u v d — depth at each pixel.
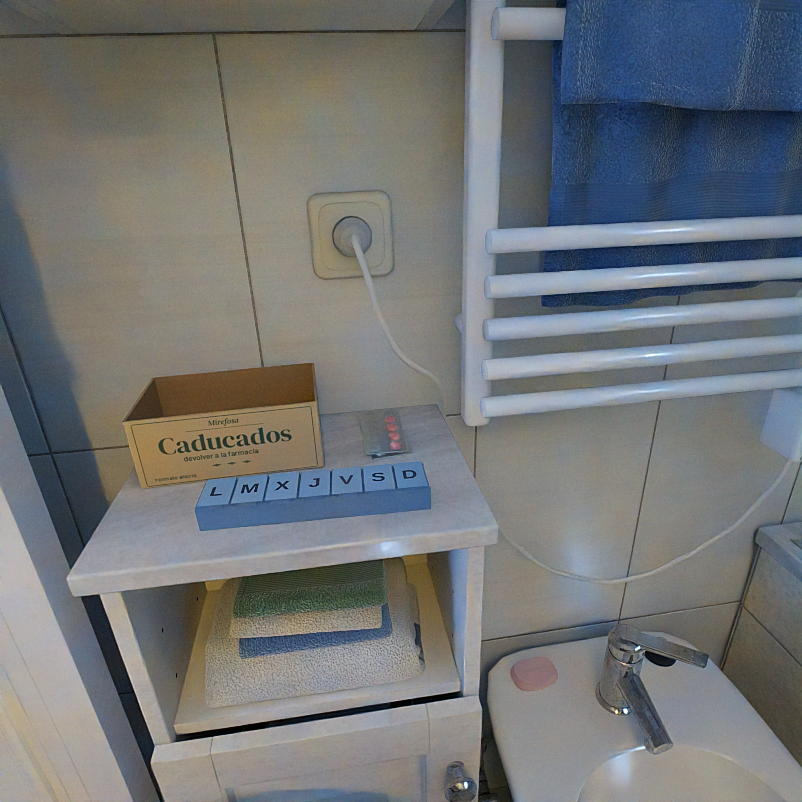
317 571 0.531
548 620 0.823
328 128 0.504
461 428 0.660
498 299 0.599
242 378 0.568
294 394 0.586
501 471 0.695
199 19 0.420
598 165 0.491
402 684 0.546
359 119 0.505
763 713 0.838
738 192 0.519
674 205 0.512
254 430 0.479
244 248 0.537
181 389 0.561
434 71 0.498
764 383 0.577
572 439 0.691
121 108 0.473
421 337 0.604
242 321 0.566
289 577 0.525
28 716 0.500
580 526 0.754
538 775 0.635
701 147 0.490
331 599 0.498
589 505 0.741
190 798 0.512
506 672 0.767
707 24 0.401
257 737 0.504
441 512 0.436
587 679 0.752
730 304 0.537
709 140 0.487
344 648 0.531
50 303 0.531
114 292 0.535
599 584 0.808
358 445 0.546
